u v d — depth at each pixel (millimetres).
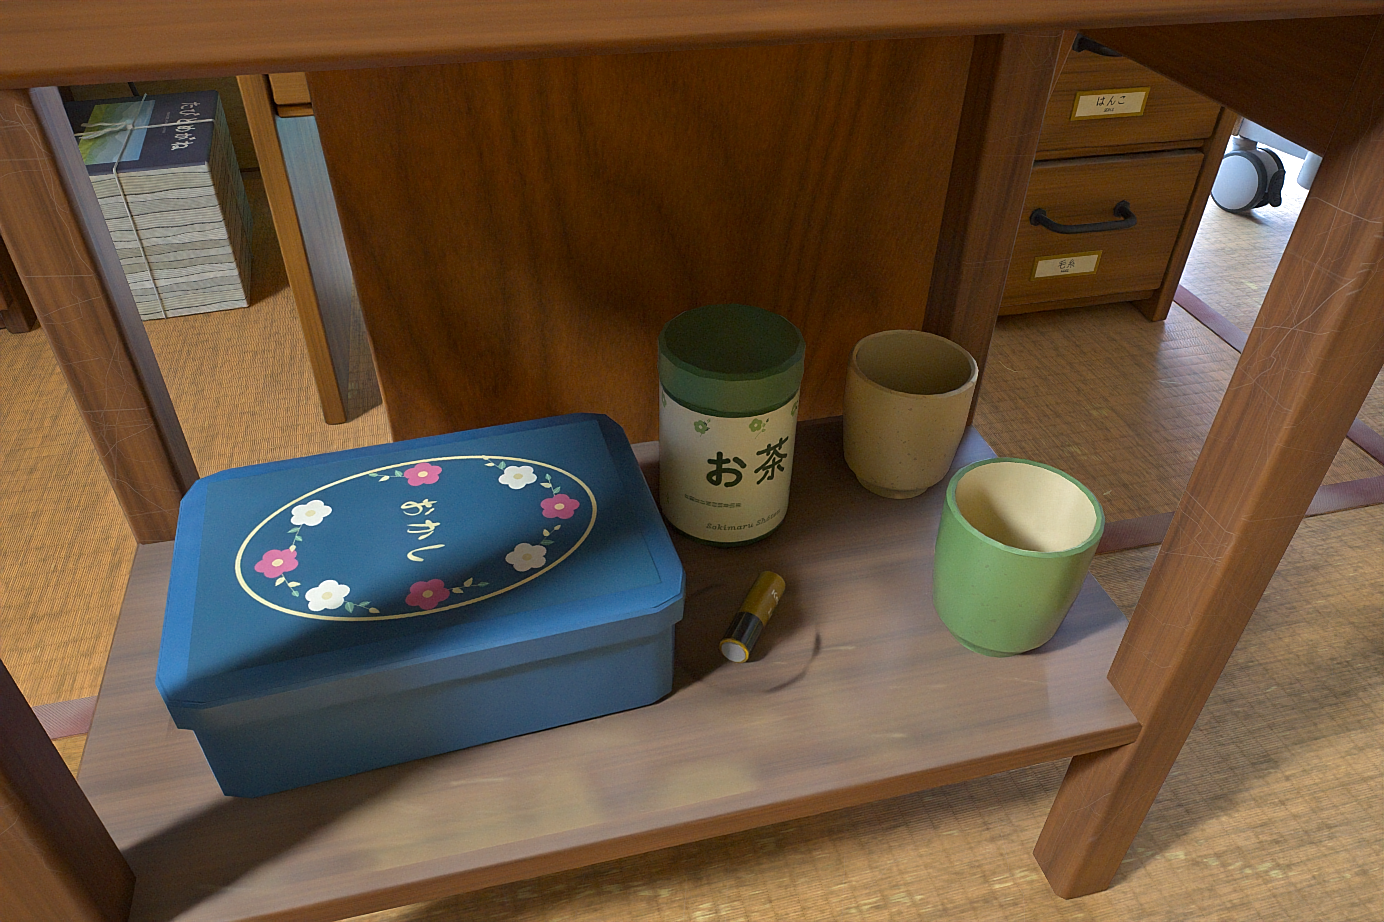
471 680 385
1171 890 526
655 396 693
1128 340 971
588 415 484
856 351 520
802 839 546
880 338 534
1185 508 381
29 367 897
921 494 545
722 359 455
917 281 670
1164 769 454
